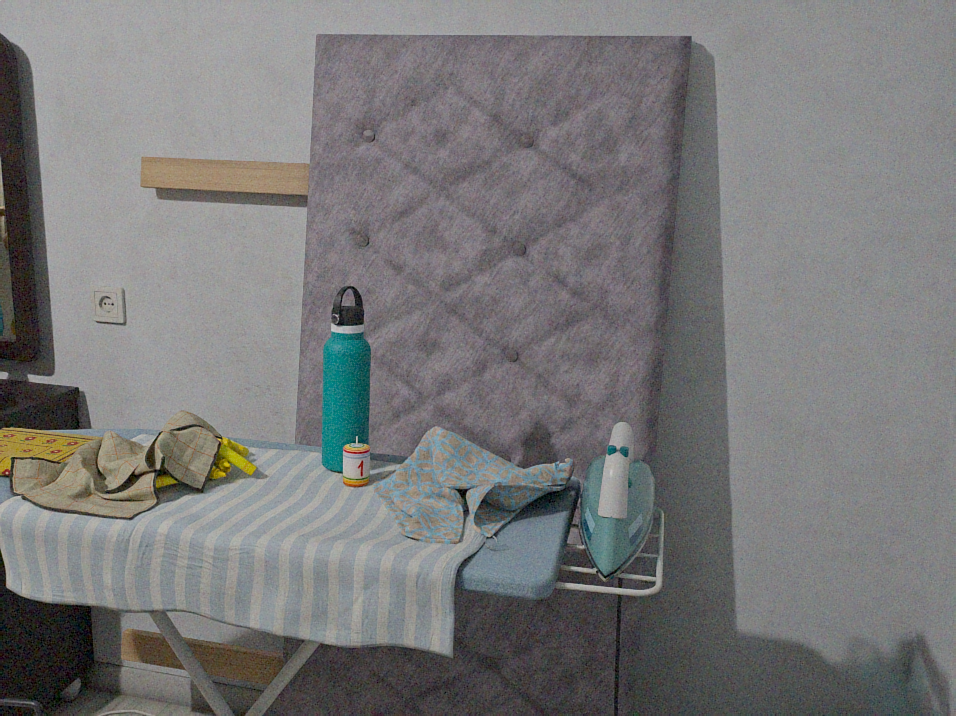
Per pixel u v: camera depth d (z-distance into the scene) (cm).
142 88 192.6
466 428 171.9
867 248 165.9
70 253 205.5
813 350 172.0
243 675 194.1
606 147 163.2
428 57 168.5
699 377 178.2
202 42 187.2
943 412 169.0
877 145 161.8
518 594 108.7
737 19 162.7
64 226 204.4
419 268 171.5
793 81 162.7
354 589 112.1
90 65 194.2
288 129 187.0
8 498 126.5
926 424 170.2
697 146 168.9
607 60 161.2
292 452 147.8
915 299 165.9
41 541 120.6
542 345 167.4
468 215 169.3
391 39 170.7
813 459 176.5
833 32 159.6
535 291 166.7
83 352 210.5
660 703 195.5
